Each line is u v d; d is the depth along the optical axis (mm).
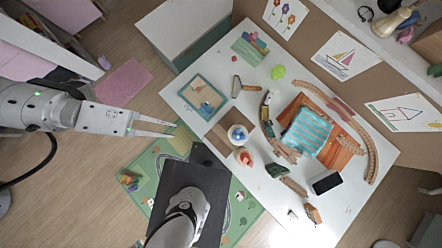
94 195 1007
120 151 1068
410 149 519
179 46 732
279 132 544
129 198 1010
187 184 467
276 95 572
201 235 441
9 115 157
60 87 196
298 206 497
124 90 1154
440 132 411
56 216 976
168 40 737
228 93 567
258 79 582
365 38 385
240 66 591
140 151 1072
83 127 207
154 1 1330
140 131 265
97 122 218
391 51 370
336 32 427
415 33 383
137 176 1002
